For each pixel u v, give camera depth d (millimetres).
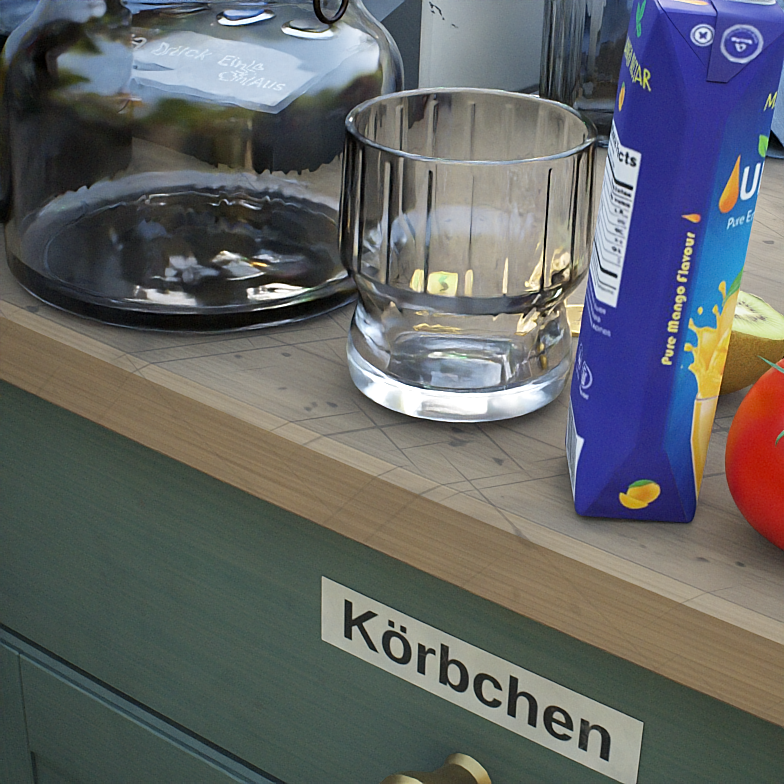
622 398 519
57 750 773
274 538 641
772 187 813
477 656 600
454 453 571
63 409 690
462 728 618
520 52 890
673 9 468
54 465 706
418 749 635
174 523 672
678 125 480
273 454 587
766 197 800
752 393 524
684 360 511
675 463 527
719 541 532
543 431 588
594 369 523
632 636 523
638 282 504
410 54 822
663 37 470
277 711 675
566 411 602
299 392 602
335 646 642
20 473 722
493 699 603
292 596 646
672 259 496
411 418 591
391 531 567
